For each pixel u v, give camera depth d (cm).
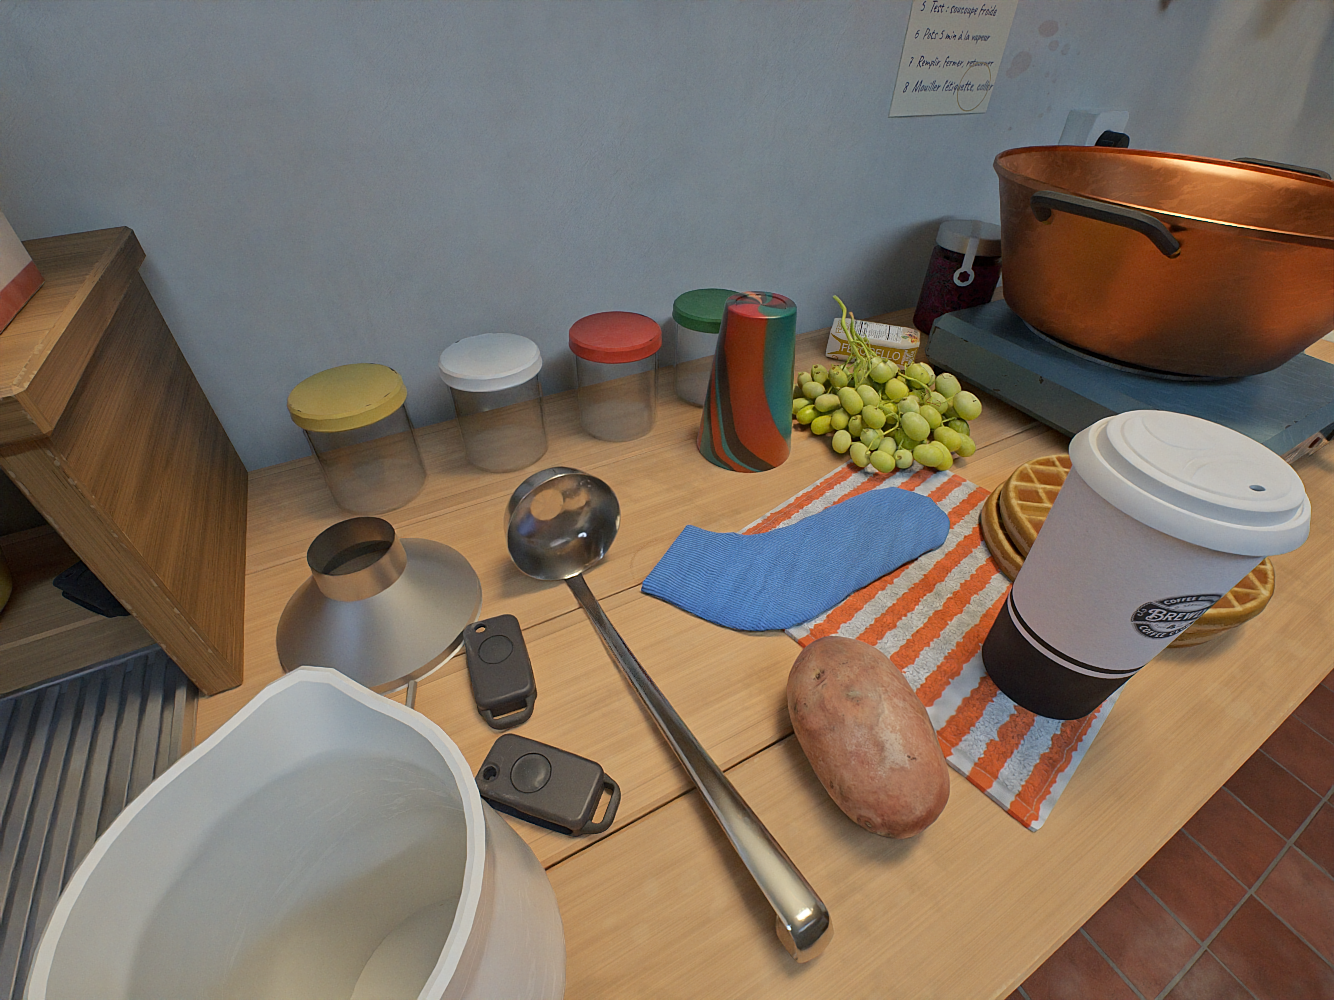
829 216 68.1
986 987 24.0
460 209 49.2
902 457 49.6
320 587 34.7
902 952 25.0
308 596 35.9
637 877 27.4
